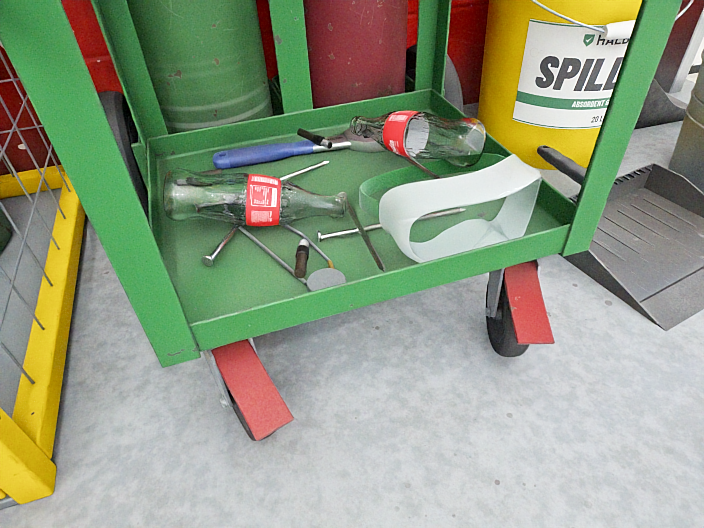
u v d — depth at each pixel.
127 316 0.620
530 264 0.491
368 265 0.452
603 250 0.676
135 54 0.539
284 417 0.393
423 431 0.486
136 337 0.593
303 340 0.580
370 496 0.440
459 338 0.573
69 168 0.261
